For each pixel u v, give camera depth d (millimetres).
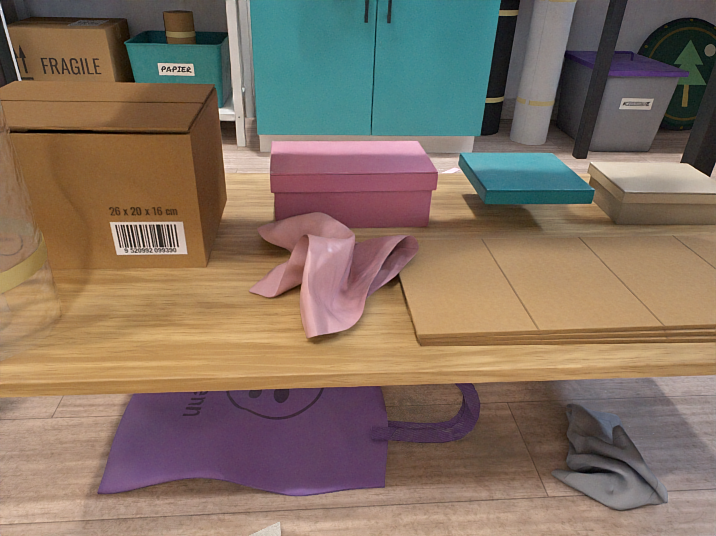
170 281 617
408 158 752
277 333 542
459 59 1779
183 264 640
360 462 791
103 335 530
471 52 1771
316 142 798
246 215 770
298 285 618
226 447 778
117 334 532
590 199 735
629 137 2044
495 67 2070
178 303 580
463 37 1746
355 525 711
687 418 895
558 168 795
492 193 719
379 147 788
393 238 621
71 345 516
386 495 752
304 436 816
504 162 809
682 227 783
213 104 706
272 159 731
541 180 751
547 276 618
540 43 1944
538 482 778
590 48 2314
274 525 699
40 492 738
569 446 832
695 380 976
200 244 628
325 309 526
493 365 511
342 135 1944
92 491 742
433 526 714
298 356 513
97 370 487
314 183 701
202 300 586
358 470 779
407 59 1767
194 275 629
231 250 682
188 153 573
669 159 2024
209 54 1870
